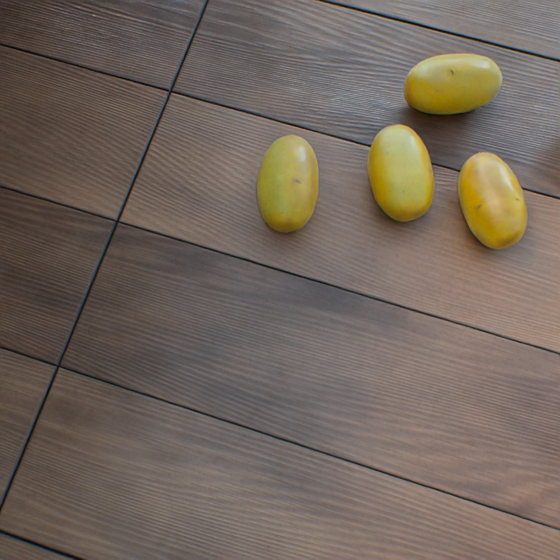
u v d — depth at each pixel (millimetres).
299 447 448
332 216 489
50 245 489
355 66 521
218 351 466
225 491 442
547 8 530
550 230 482
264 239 486
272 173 445
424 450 445
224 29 532
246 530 435
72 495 444
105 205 496
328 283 477
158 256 485
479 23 528
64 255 487
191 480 444
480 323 466
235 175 500
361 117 509
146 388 461
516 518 433
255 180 498
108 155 507
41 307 477
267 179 447
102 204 497
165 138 509
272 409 455
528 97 510
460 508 435
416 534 432
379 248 482
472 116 507
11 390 463
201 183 499
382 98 513
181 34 532
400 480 441
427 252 481
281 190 440
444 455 444
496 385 455
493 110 508
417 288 474
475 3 533
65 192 500
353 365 461
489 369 458
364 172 498
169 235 489
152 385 461
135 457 449
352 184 495
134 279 481
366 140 504
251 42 529
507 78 515
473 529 432
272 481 443
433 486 439
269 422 453
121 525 438
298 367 462
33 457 451
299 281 477
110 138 510
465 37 527
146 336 470
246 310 473
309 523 435
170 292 478
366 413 452
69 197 499
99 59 528
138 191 498
